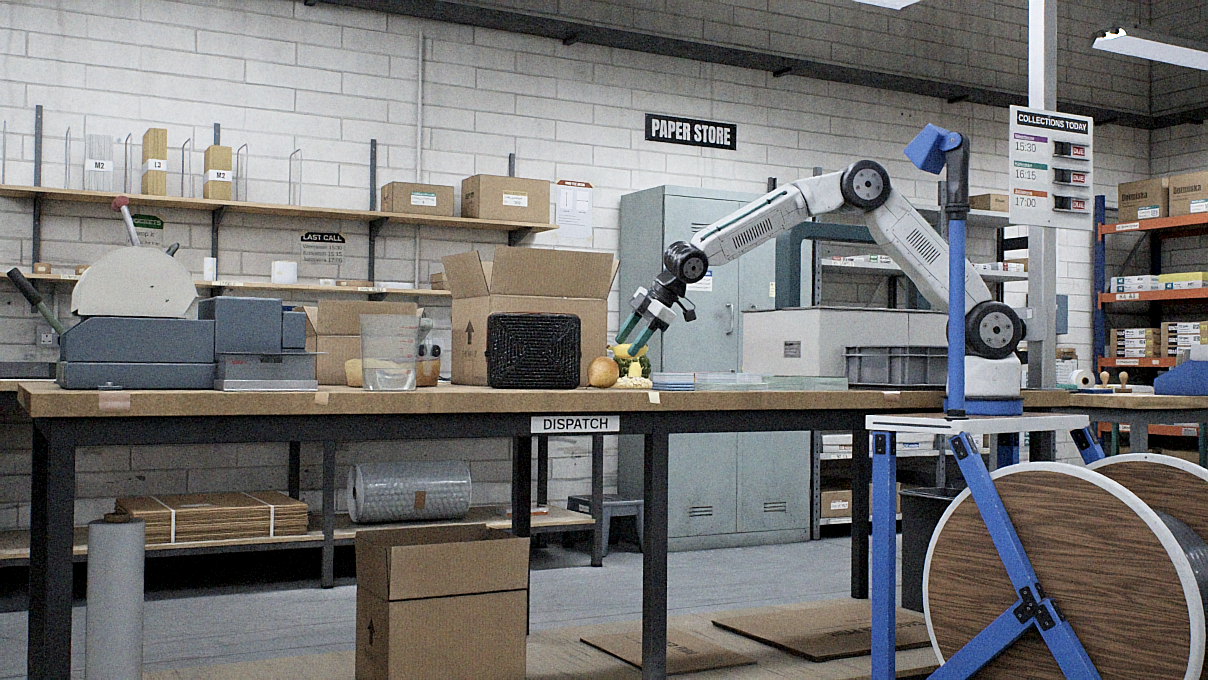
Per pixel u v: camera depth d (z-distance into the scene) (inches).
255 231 212.06
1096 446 105.01
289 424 83.21
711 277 235.08
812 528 247.45
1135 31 249.07
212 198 199.03
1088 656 85.83
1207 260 311.04
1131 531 84.31
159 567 203.48
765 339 126.18
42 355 195.37
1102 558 85.89
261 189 212.65
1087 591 86.70
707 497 233.85
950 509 95.76
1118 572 84.96
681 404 97.05
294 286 204.80
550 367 99.57
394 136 224.59
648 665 96.97
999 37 300.64
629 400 94.74
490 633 100.82
